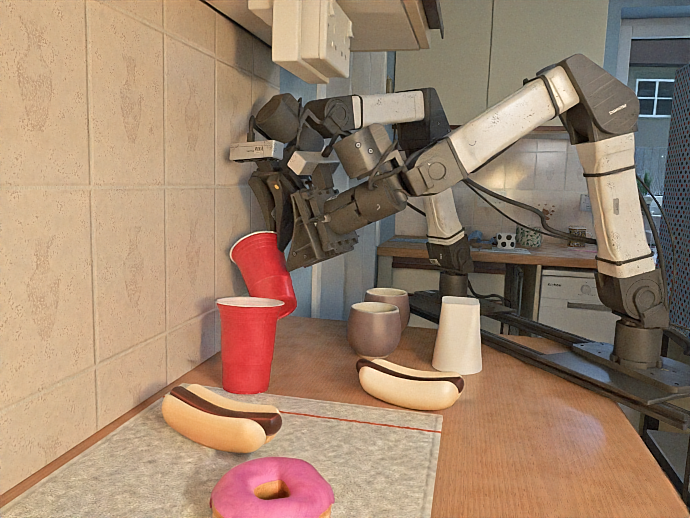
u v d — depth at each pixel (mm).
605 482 558
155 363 743
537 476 567
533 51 2580
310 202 790
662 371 794
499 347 991
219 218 907
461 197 3029
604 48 2511
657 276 784
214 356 916
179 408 598
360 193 756
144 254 702
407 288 2563
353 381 822
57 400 565
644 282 784
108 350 642
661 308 778
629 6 2739
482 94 2654
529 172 2933
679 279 1996
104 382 638
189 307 826
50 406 555
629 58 2926
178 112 762
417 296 1309
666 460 2052
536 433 666
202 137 833
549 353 989
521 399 771
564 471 578
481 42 2626
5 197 486
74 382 588
